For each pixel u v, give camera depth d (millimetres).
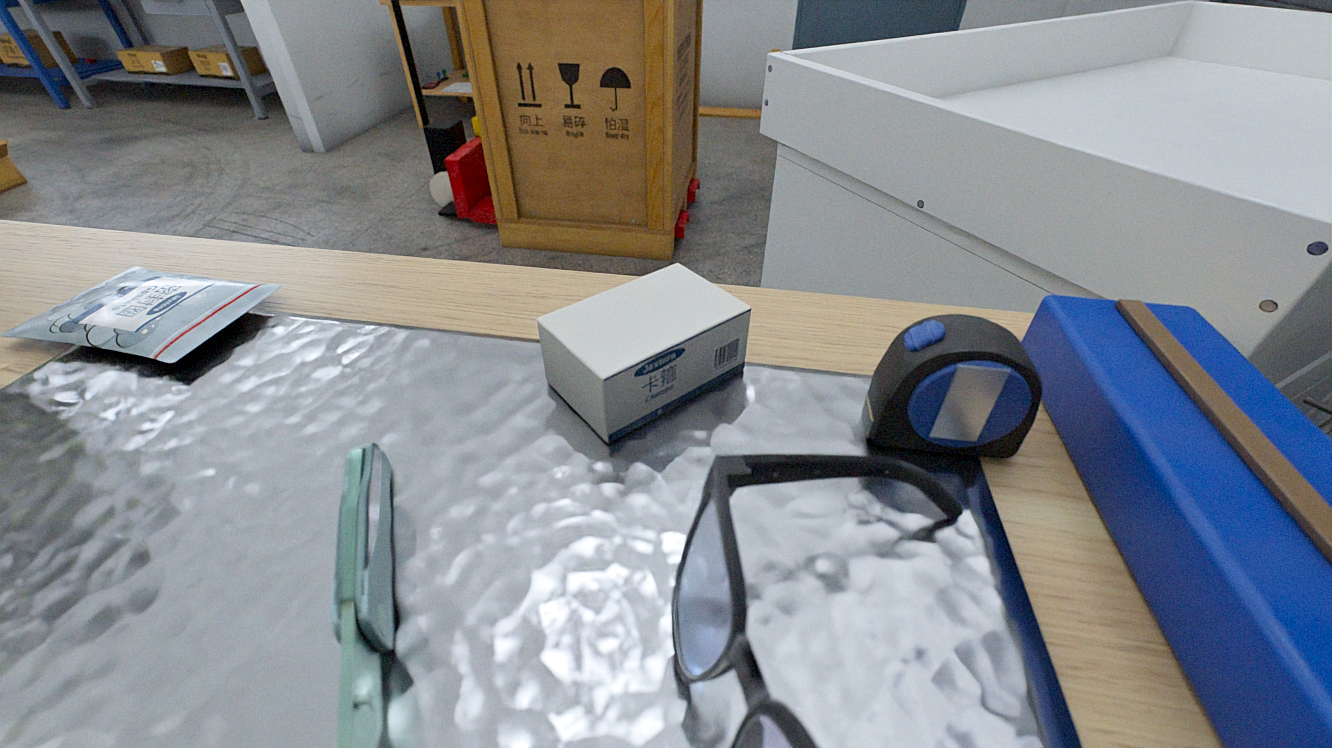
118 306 369
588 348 285
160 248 468
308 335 371
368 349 359
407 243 2343
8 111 3821
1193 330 299
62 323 359
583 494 271
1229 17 951
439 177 2507
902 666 209
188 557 246
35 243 475
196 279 399
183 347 346
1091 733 193
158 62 3832
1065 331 303
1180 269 377
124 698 203
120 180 2889
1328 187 555
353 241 2360
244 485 276
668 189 2034
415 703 200
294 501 268
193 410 317
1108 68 959
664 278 339
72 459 289
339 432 303
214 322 365
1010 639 215
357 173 2957
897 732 192
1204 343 290
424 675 207
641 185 2064
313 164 3064
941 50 771
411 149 3241
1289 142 658
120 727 196
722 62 3634
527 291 414
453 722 195
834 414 313
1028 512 263
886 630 219
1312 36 879
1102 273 419
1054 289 462
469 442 297
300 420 310
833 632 219
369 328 377
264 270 440
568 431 303
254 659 212
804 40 3478
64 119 3691
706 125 3559
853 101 577
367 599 196
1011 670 207
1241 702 184
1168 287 386
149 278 400
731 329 313
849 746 189
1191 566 207
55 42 3654
